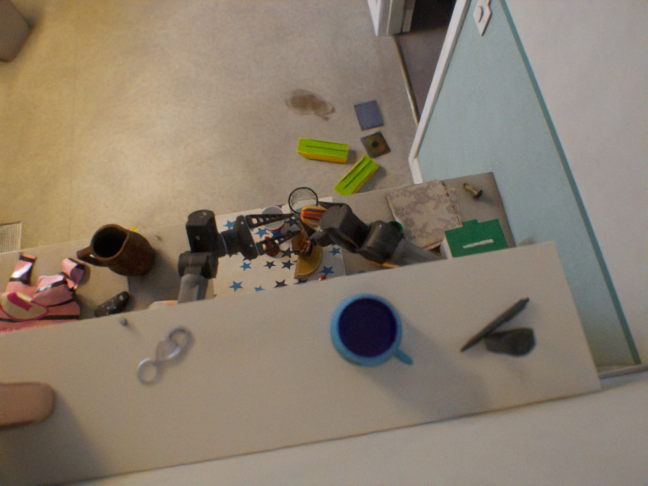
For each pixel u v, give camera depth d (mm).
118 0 2780
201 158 2397
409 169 2332
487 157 1353
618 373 754
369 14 2668
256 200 2307
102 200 2339
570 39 854
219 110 2489
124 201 2333
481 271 678
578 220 933
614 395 558
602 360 926
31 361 659
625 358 848
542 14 932
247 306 674
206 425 623
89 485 558
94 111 2519
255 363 647
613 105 767
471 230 1144
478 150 1415
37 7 2791
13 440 624
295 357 648
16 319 1212
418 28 2621
